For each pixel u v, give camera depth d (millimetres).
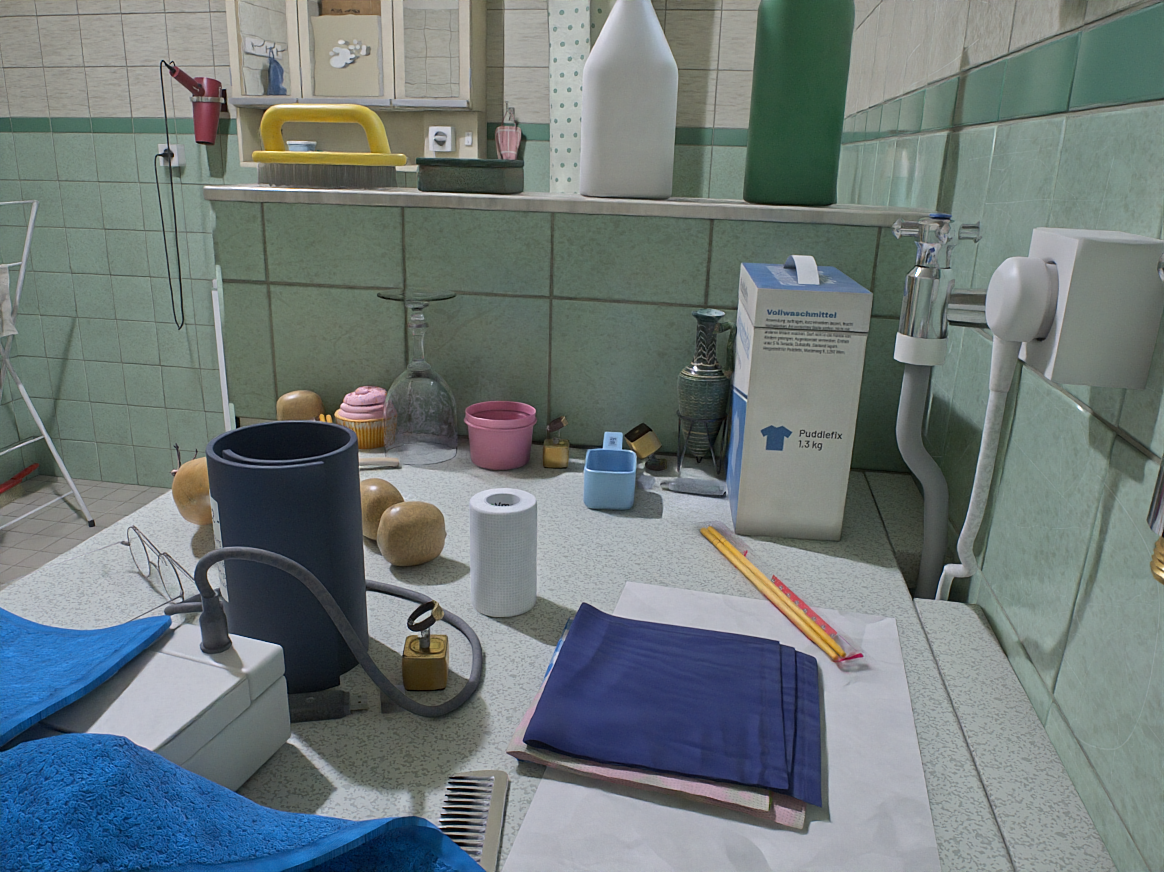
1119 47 447
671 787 411
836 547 694
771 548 689
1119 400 420
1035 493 522
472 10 2343
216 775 390
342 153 887
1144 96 415
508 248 865
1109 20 464
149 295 2940
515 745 433
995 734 469
